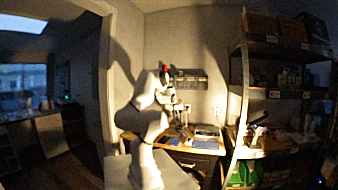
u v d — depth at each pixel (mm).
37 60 2266
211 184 1265
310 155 481
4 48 1029
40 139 1244
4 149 624
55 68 2779
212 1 1127
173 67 1474
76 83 2309
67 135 1831
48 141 1392
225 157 1253
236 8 1083
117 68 1139
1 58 1049
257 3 882
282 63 932
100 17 1489
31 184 650
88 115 2210
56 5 861
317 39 319
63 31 1623
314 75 627
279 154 563
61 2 852
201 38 1311
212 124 1349
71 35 1899
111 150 1088
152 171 501
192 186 468
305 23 377
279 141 661
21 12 575
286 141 612
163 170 612
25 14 655
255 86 679
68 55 2429
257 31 625
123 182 493
